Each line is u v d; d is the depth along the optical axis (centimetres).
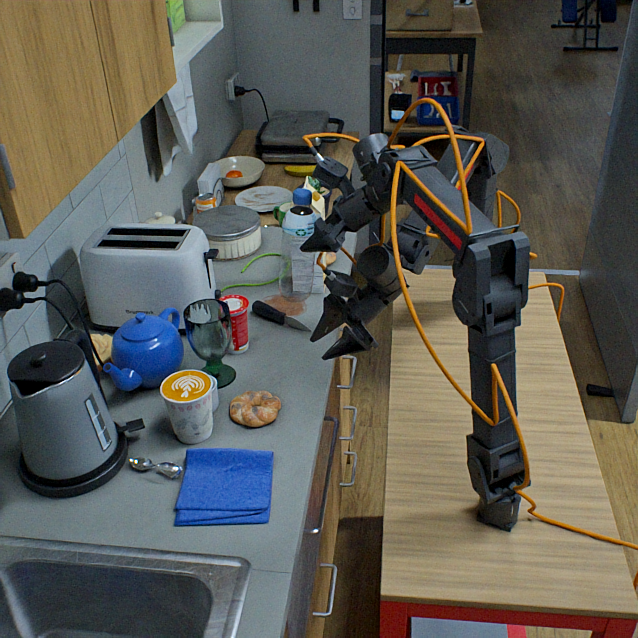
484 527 111.8
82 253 151.0
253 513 115.6
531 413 132.6
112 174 183.8
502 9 810.4
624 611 99.4
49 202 90.2
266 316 160.9
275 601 103.2
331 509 189.6
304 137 117.3
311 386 142.2
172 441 130.8
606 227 291.9
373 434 258.7
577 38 696.9
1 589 109.0
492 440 104.6
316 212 158.4
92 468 121.0
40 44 86.4
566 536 109.9
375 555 216.2
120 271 150.1
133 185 197.7
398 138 496.0
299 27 291.1
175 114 197.5
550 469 121.2
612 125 290.1
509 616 102.9
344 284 124.5
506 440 105.6
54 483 120.1
